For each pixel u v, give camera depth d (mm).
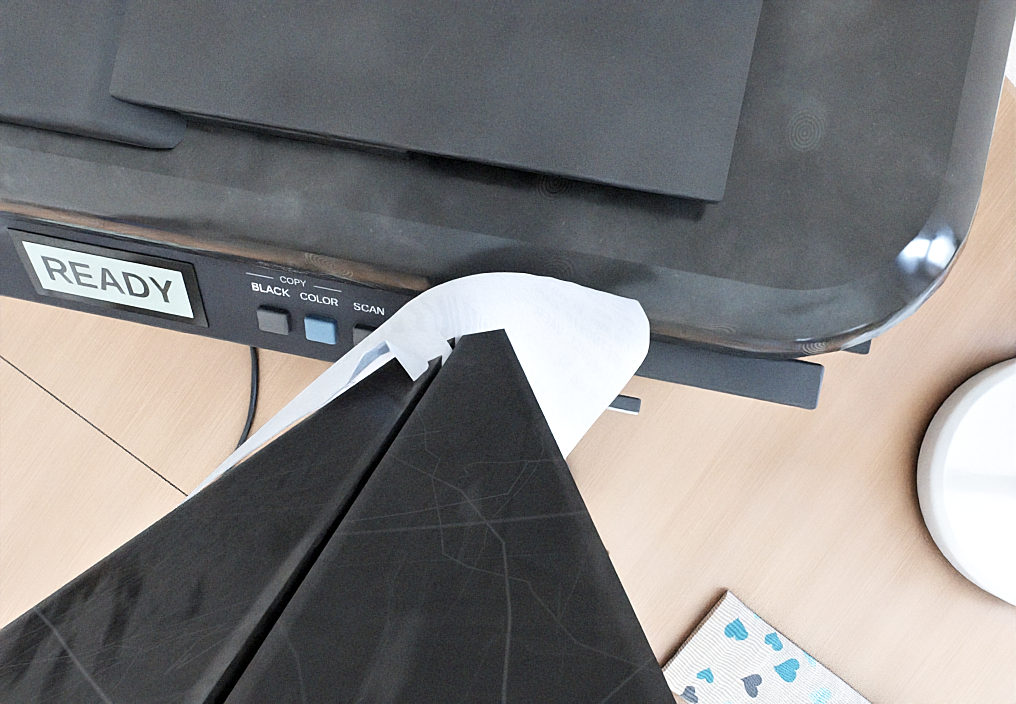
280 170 193
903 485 375
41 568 408
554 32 176
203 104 184
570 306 96
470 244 190
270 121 182
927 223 181
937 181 180
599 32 175
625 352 101
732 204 184
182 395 404
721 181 171
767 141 184
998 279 373
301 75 182
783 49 184
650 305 189
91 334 409
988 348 373
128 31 186
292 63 182
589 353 95
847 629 376
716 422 382
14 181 202
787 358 202
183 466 403
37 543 409
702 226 184
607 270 187
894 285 183
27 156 199
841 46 183
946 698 371
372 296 238
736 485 381
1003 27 183
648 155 173
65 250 248
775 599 378
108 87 186
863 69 182
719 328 190
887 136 182
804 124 183
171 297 255
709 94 172
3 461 411
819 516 378
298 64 182
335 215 192
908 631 373
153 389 405
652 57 174
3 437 411
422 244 192
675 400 384
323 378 60
